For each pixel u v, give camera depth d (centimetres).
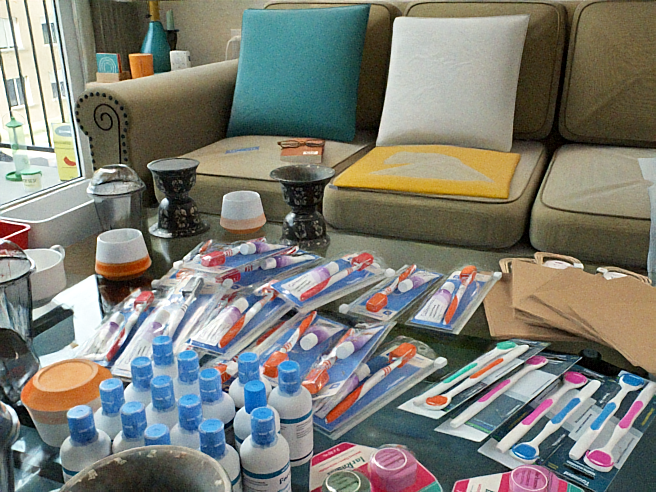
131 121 175.8
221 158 185.1
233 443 64.0
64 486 44.4
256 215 126.0
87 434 56.9
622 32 182.9
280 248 104.8
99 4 251.8
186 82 200.5
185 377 65.2
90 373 69.5
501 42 185.5
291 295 89.8
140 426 57.3
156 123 186.5
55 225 117.2
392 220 157.4
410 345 83.0
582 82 189.6
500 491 61.2
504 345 83.6
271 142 201.3
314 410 73.0
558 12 191.1
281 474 56.7
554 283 98.6
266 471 55.9
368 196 158.3
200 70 213.1
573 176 164.3
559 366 79.2
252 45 211.1
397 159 179.9
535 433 69.4
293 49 204.7
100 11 252.7
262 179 168.7
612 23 184.2
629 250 139.0
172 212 125.7
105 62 241.5
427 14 203.4
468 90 186.5
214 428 54.5
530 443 66.9
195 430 58.3
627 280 100.8
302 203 116.6
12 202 251.8
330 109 201.0
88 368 70.4
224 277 98.3
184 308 87.9
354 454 66.6
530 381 76.8
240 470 56.4
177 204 126.0
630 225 137.6
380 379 77.8
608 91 185.8
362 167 174.5
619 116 186.6
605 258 141.8
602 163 173.5
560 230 143.2
